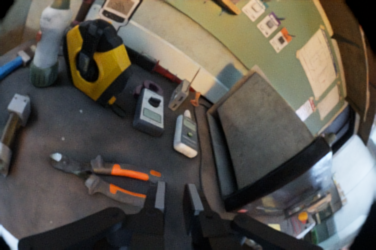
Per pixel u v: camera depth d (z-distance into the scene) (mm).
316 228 1868
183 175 318
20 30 282
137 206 209
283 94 699
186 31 538
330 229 1410
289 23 432
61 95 228
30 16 321
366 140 694
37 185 120
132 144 284
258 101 392
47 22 116
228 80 688
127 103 347
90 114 256
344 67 471
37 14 338
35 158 137
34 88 184
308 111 762
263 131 334
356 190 1268
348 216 1144
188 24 517
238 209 281
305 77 607
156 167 286
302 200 341
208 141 480
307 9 344
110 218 54
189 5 448
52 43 157
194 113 534
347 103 653
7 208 61
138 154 278
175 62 582
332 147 1252
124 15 315
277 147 280
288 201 377
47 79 196
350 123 934
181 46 585
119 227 53
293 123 265
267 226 55
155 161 294
